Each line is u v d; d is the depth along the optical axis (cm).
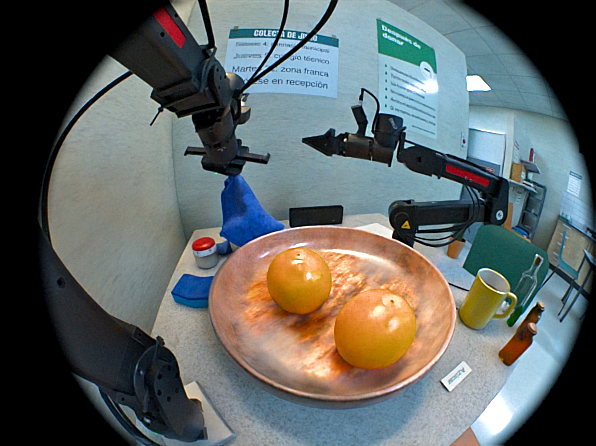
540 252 39.4
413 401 16.3
